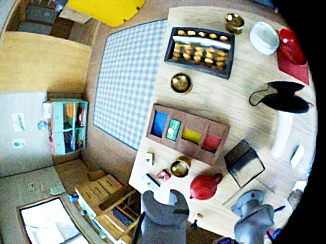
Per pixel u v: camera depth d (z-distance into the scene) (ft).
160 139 1.121
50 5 3.860
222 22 0.519
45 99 5.366
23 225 1.782
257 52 0.386
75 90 6.744
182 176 0.909
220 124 0.724
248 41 0.414
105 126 5.879
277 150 0.300
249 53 0.451
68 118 7.048
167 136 1.062
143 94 4.103
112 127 5.490
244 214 0.358
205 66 0.702
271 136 0.406
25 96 4.231
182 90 0.887
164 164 1.165
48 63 4.580
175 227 0.292
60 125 5.601
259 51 0.366
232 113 0.677
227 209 0.633
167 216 0.347
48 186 5.038
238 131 0.647
